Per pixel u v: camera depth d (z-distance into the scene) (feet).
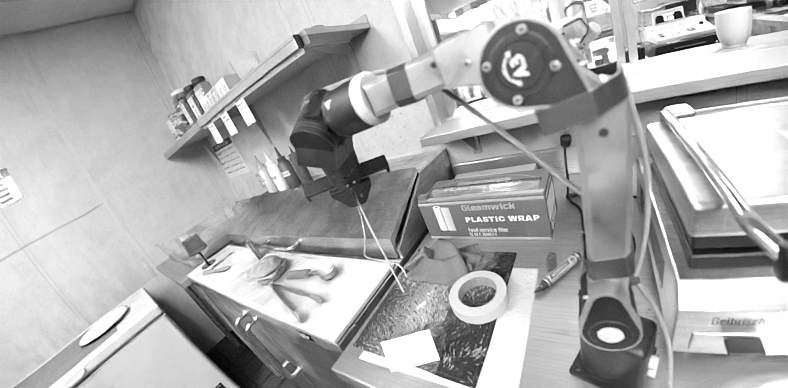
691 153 0.932
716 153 0.931
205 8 4.076
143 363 3.697
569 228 2.012
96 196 4.754
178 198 6.100
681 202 0.885
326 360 2.359
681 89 1.664
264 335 3.317
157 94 5.806
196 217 6.400
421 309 1.851
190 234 5.961
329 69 3.557
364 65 3.283
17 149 3.602
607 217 0.744
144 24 5.288
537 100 0.619
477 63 0.634
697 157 0.883
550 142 2.730
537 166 2.818
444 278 1.969
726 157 0.886
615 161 0.664
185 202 6.221
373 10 2.870
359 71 3.334
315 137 1.025
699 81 1.586
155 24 5.043
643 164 0.777
